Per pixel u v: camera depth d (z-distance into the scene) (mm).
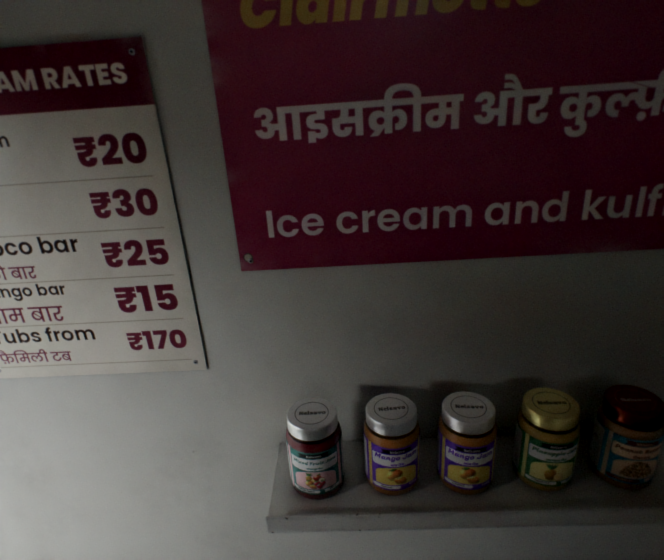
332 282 658
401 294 662
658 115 557
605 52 533
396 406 645
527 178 591
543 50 534
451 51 537
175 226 628
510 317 671
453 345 692
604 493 638
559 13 519
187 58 551
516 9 519
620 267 637
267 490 815
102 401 750
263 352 706
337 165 591
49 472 813
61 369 724
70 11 535
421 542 854
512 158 582
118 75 557
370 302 668
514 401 727
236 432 767
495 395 724
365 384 723
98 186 610
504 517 613
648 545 840
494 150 578
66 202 620
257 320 685
